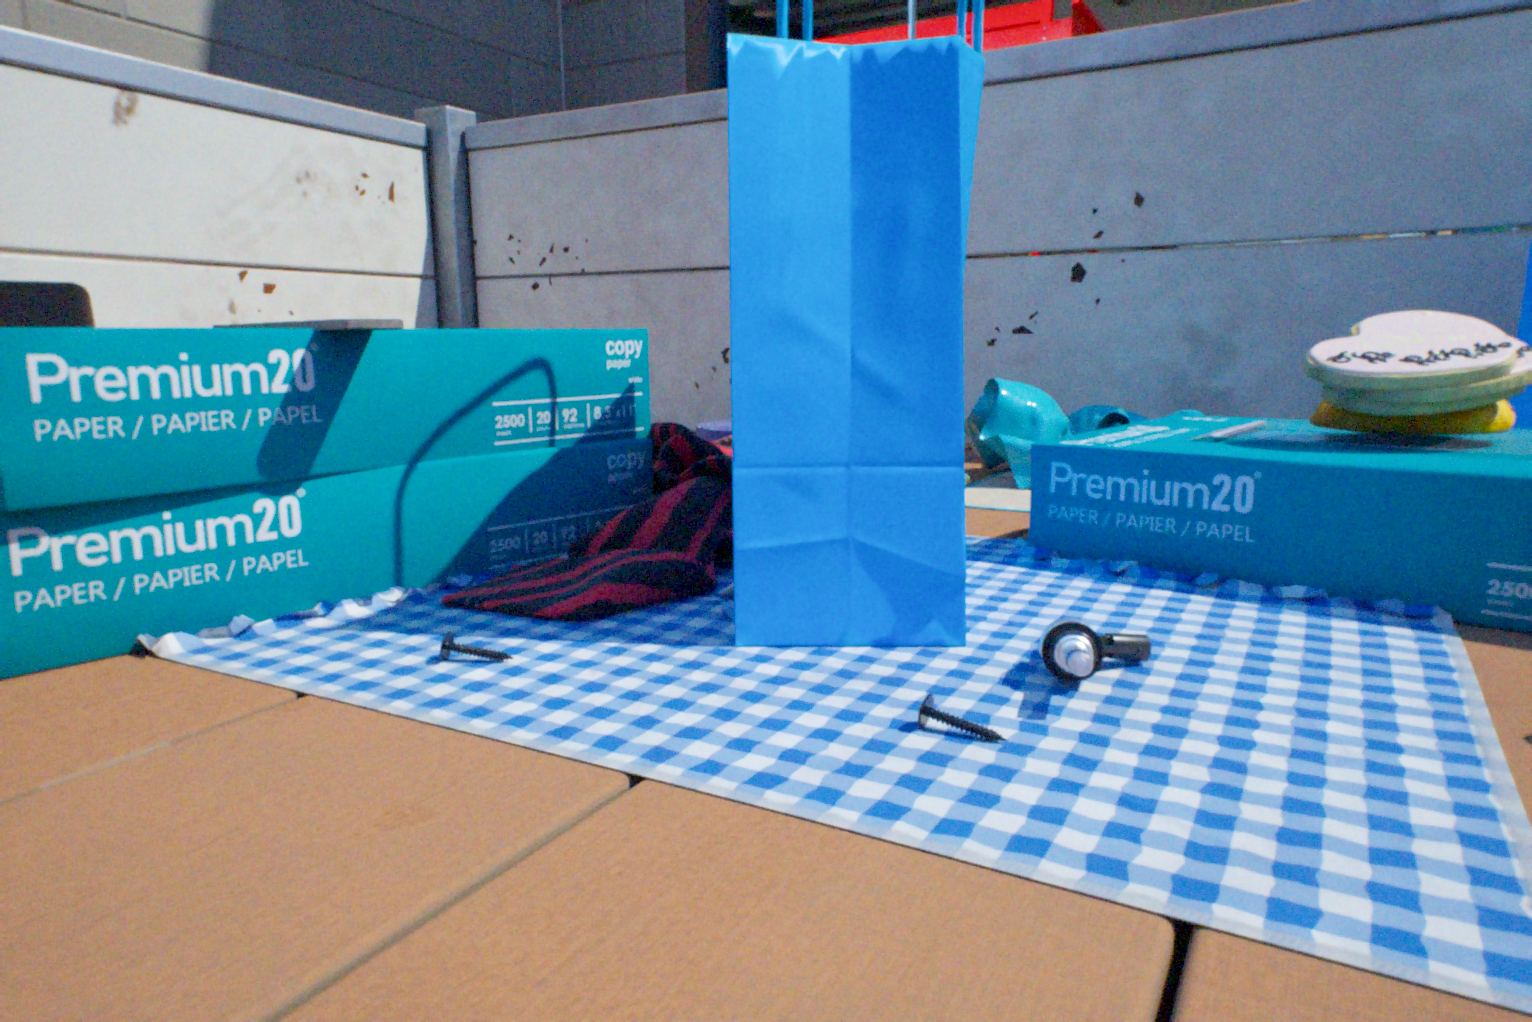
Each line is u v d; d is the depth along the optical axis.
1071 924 0.207
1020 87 0.952
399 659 0.376
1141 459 0.489
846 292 0.371
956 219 0.363
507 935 0.205
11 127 0.900
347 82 2.753
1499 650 0.381
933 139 0.361
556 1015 0.181
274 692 0.345
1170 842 0.238
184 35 2.380
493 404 0.491
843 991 0.187
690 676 0.354
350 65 2.757
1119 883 0.221
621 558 0.453
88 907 0.218
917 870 0.228
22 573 0.361
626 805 0.260
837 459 0.376
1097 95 0.921
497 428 0.494
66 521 0.368
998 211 0.979
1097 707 0.323
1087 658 0.308
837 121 0.366
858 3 18.278
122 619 0.384
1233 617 0.422
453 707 0.327
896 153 0.364
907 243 0.366
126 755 0.298
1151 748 0.291
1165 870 0.226
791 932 0.205
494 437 0.493
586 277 1.233
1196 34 0.872
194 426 0.389
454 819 0.253
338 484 0.437
